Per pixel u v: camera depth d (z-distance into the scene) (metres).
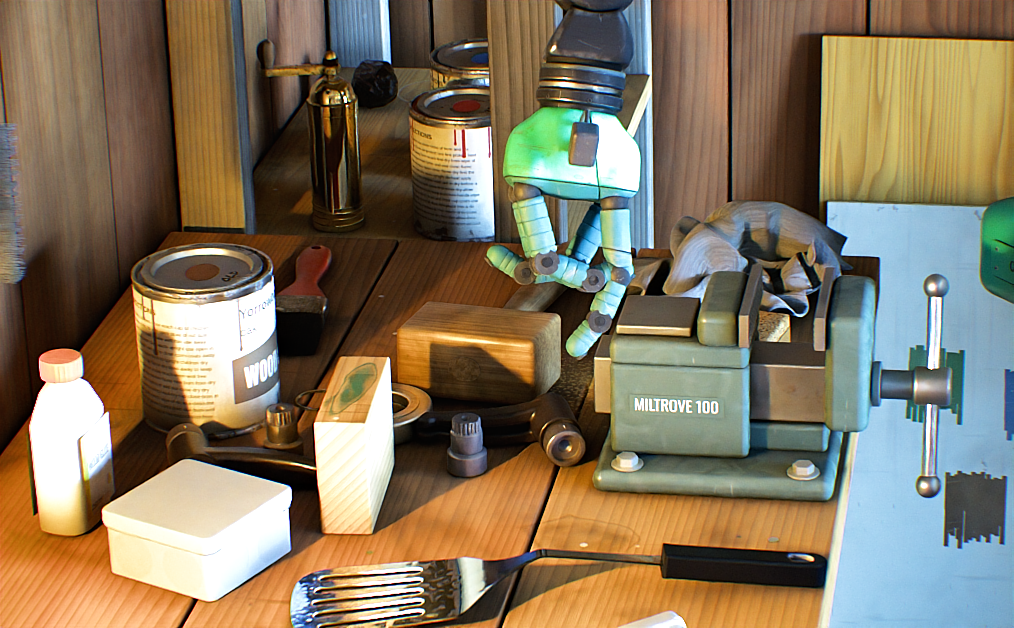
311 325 2.468
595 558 2.033
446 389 2.343
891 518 3.380
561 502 2.184
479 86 2.863
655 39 3.318
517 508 2.176
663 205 3.392
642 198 3.331
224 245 2.351
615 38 2.011
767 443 2.210
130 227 2.621
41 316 2.390
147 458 2.273
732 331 2.157
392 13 3.358
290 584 2.076
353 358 2.216
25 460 2.276
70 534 2.147
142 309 2.284
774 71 3.309
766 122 3.333
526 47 2.647
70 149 2.446
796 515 2.153
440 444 2.282
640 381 2.188
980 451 3.345
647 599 2.041
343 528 2.142
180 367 2.280
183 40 2.699
